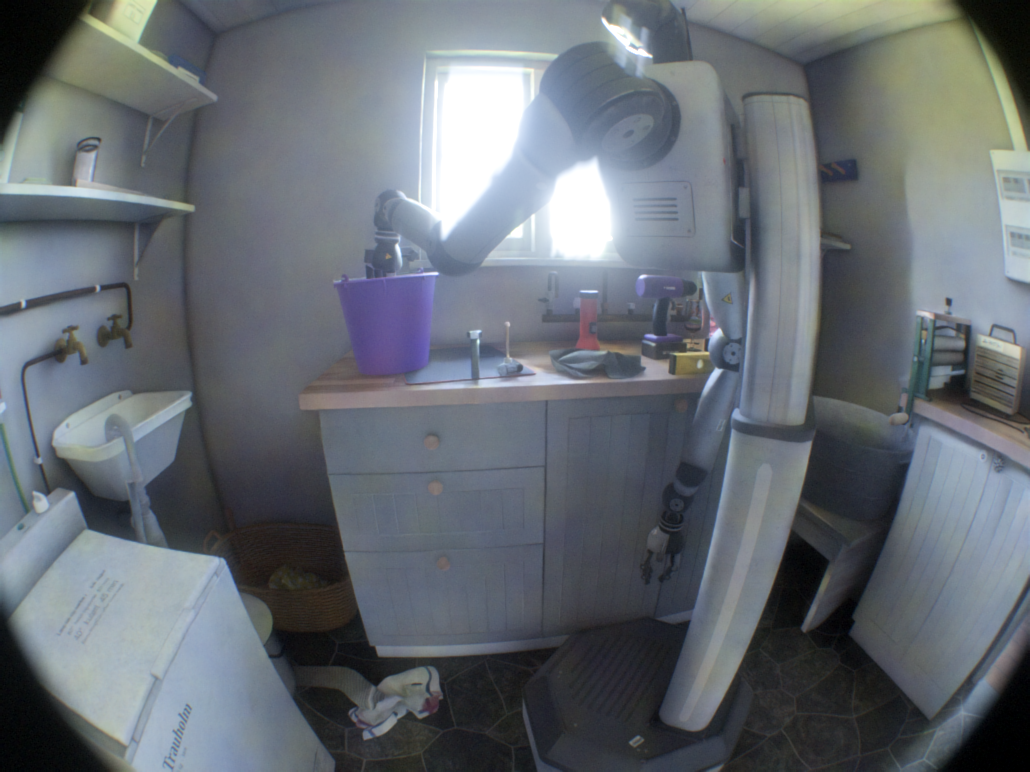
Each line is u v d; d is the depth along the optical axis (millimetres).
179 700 291
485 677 1099
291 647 1114
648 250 543
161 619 352
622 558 1108
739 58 1328
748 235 521
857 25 829
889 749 464
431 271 1377
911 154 947
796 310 464
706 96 421
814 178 422
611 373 986
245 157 1174
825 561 1470
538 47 1239
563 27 1227
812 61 1291
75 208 506
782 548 521
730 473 546
